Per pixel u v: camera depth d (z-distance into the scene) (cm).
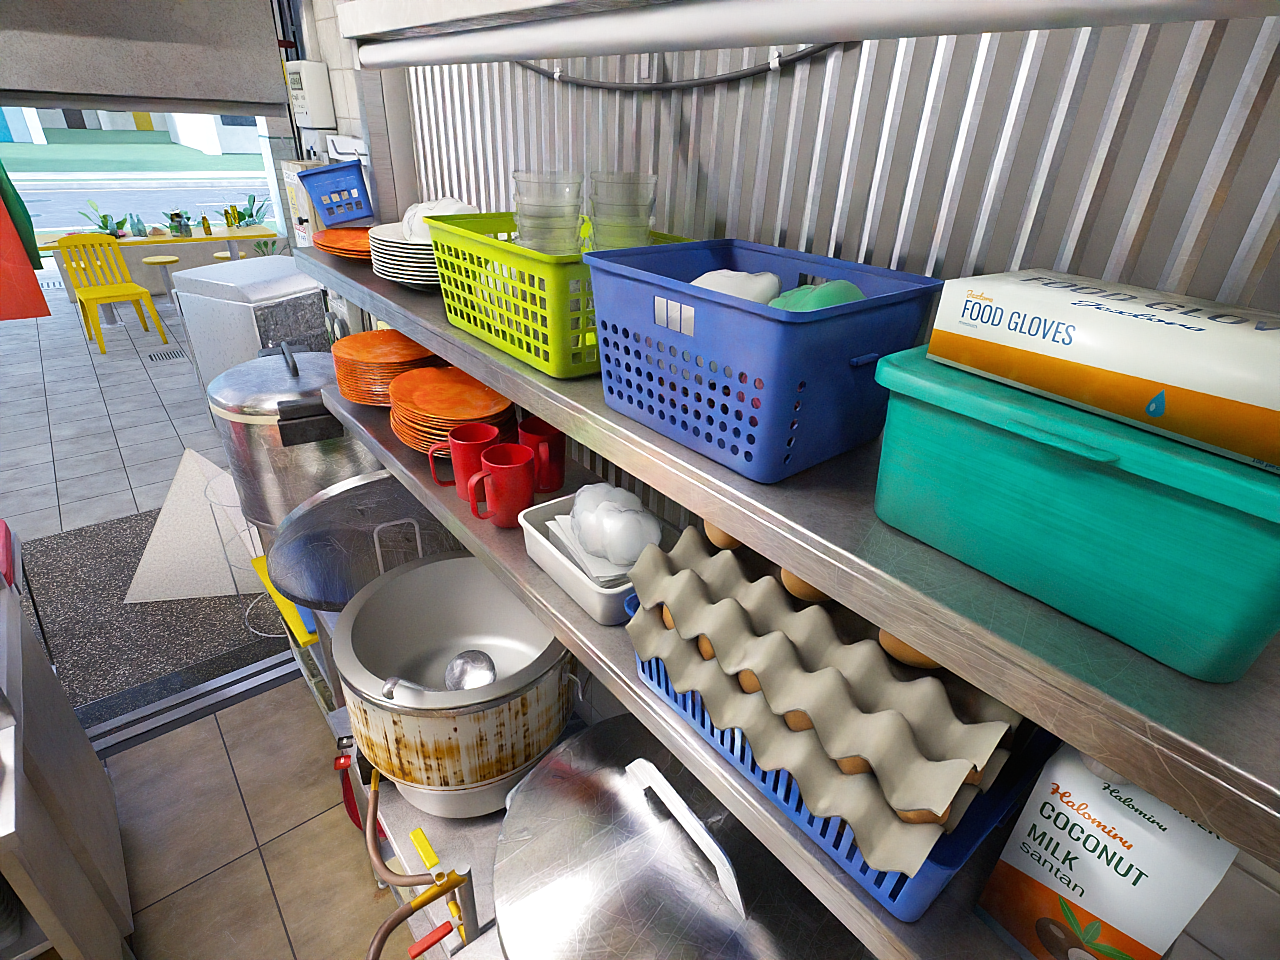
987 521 40.3
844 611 54.1
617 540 78.2
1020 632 37.1
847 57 61.3
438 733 106.0
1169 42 44.3
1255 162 42.7
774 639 48.7
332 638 115.3
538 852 65.6
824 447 53.4
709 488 52.2
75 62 142.5
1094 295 39.2
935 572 41.8
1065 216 51.6
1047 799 44.1
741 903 59.5
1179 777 31.5
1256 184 43.0
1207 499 31.2
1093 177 49.1
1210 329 33.0
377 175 133.8
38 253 129.2
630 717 82.2
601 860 64.0
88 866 142.0
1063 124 49.7
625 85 82.5
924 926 50.7
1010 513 39.0
